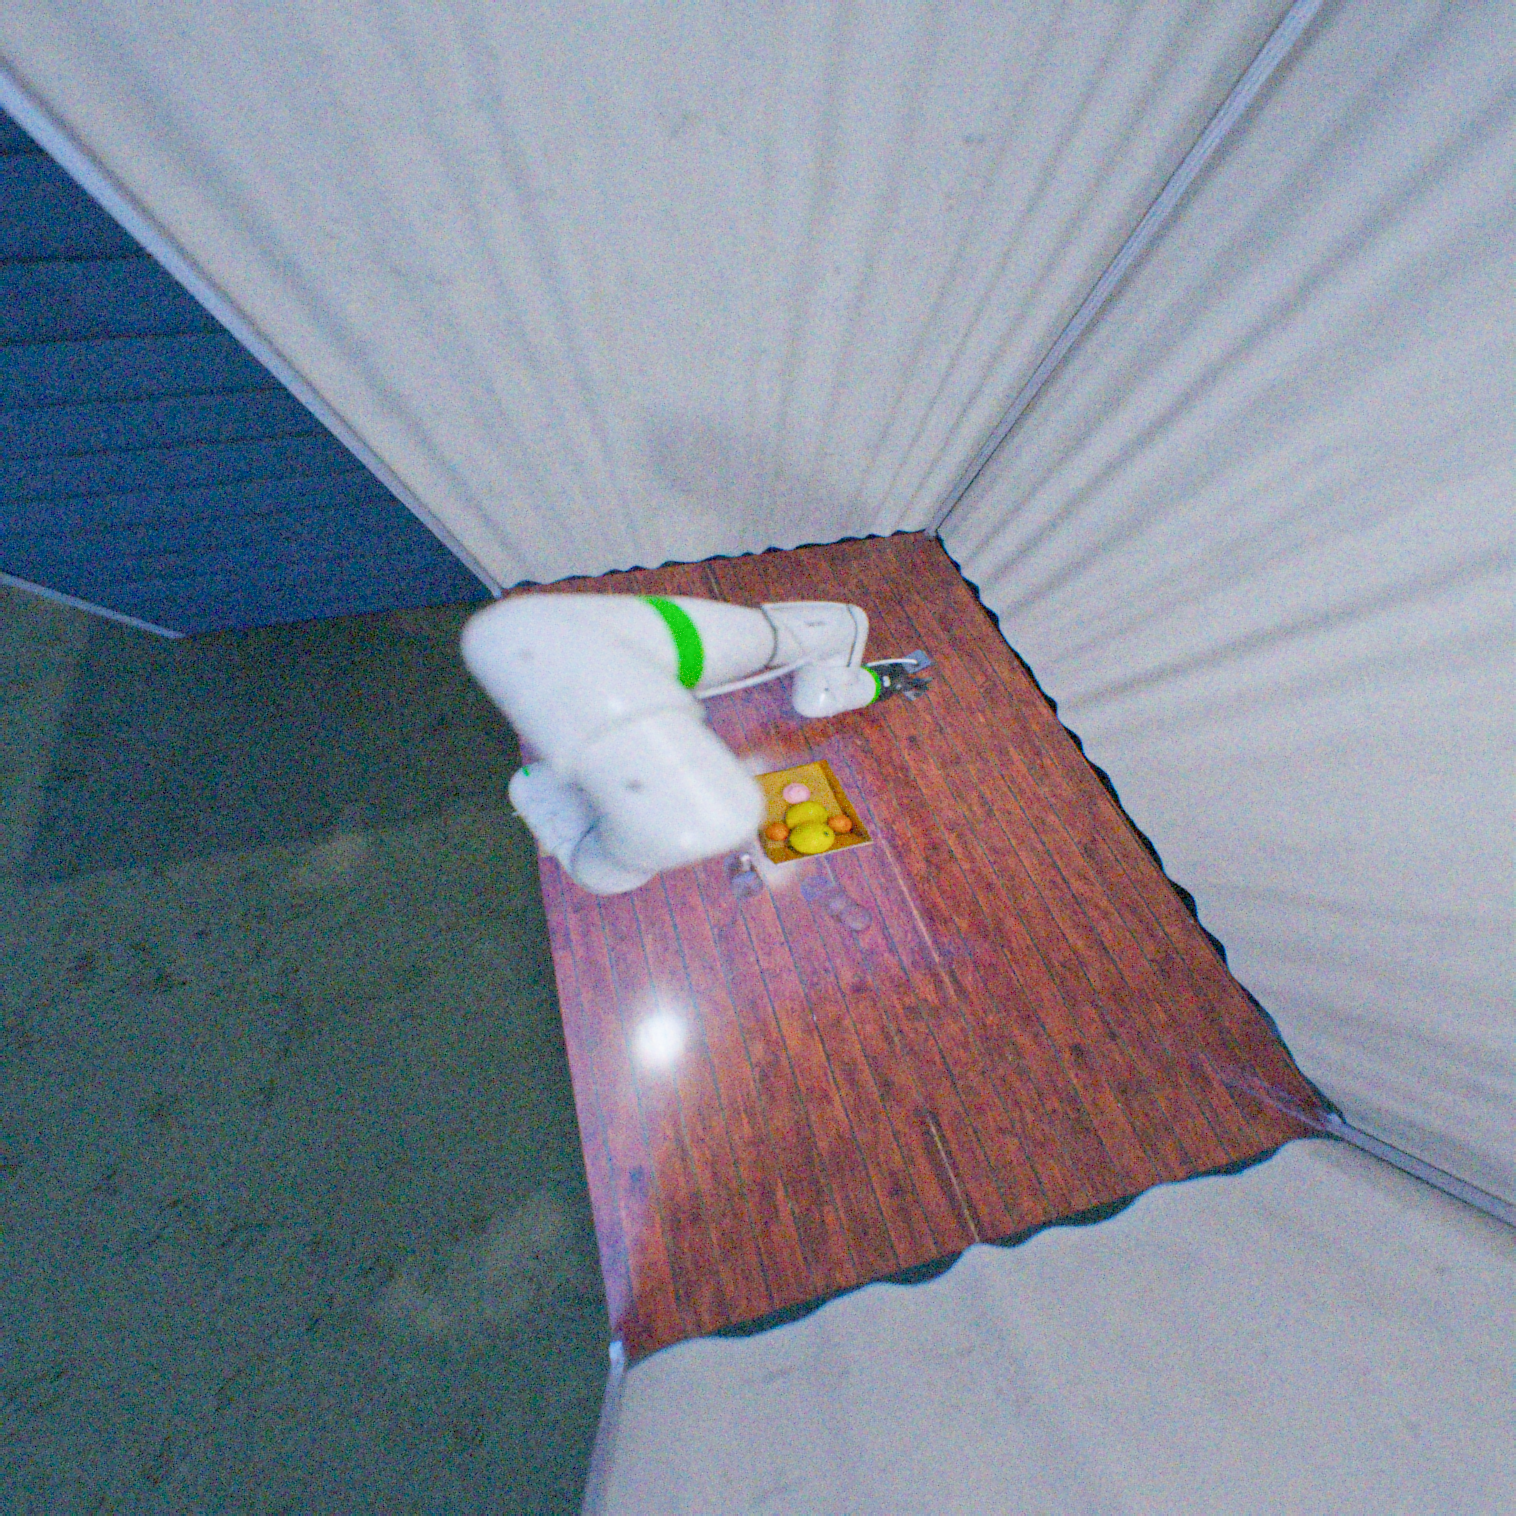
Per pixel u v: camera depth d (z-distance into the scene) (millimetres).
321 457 1204
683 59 361
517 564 941
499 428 633
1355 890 548
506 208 426
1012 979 710
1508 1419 371
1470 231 363
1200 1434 396
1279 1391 418
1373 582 468
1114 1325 482
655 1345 540
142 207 377
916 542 1084
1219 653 613
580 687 221
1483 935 474
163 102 332
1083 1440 403
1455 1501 340
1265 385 498
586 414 645
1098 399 661
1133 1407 424
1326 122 409
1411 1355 417
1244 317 496
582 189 423
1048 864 784
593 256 472
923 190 470
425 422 597
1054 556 814
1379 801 506
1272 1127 643
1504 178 344
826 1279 567
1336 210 416
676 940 719
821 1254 576
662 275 495
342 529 1458
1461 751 444
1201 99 442
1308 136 420
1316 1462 375
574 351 555
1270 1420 402
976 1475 403
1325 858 575
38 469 1109
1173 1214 575
